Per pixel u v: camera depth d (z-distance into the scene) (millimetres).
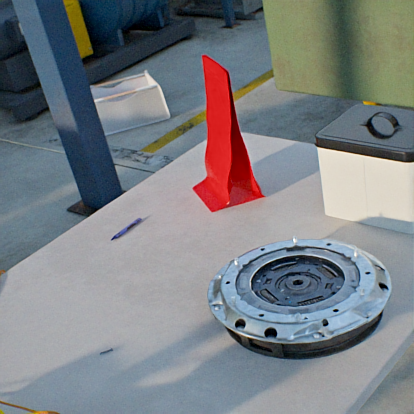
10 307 1433
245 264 1317
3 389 1236
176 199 1702
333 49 2732
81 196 3129
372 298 1196
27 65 4177
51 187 3373
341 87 2815
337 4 2608
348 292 1216
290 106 3768
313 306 1194
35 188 3387
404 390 2038
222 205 1634
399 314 1260
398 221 1454
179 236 1567
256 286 1280
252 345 1240
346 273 1256
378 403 2012
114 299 1410
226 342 1262
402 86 2662
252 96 3945
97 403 1179
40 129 3966
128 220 1652
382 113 1435
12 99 4091
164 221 1627
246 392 1155
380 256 1408
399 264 1379
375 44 2620
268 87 4021
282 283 1281
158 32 4744
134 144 3639
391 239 1451
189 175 1792
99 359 1269
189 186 1745
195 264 1472
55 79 2752
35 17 2604
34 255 1582
